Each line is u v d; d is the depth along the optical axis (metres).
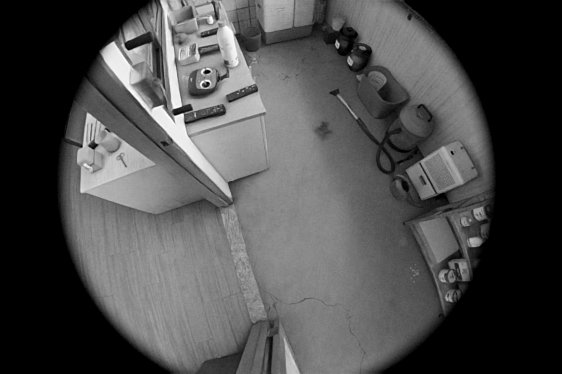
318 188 1.595
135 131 0.518
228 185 1.604
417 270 1.367
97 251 1.424
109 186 0.915
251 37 1.949
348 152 1.702
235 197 1.576
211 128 0.867
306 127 1.791
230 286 1.356
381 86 1.700
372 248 1.433
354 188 1.592
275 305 1.313
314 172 1.642
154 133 0.571
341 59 2.098
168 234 1.480
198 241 1.463
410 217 1.505
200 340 1.229
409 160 1.674
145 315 1.274
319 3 2.097
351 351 1.195
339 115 1.834
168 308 1.298
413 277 1.351
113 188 0.946
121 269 1.383
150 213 1.535
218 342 1.227
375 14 1.576
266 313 1.295
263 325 1.202
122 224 1.503
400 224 1.488
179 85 0.952
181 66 1.001
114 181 0.894
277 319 1.259
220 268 1.398
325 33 2.109
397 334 1.217
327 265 1.399
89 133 0.965
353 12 1.834
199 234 1.480
